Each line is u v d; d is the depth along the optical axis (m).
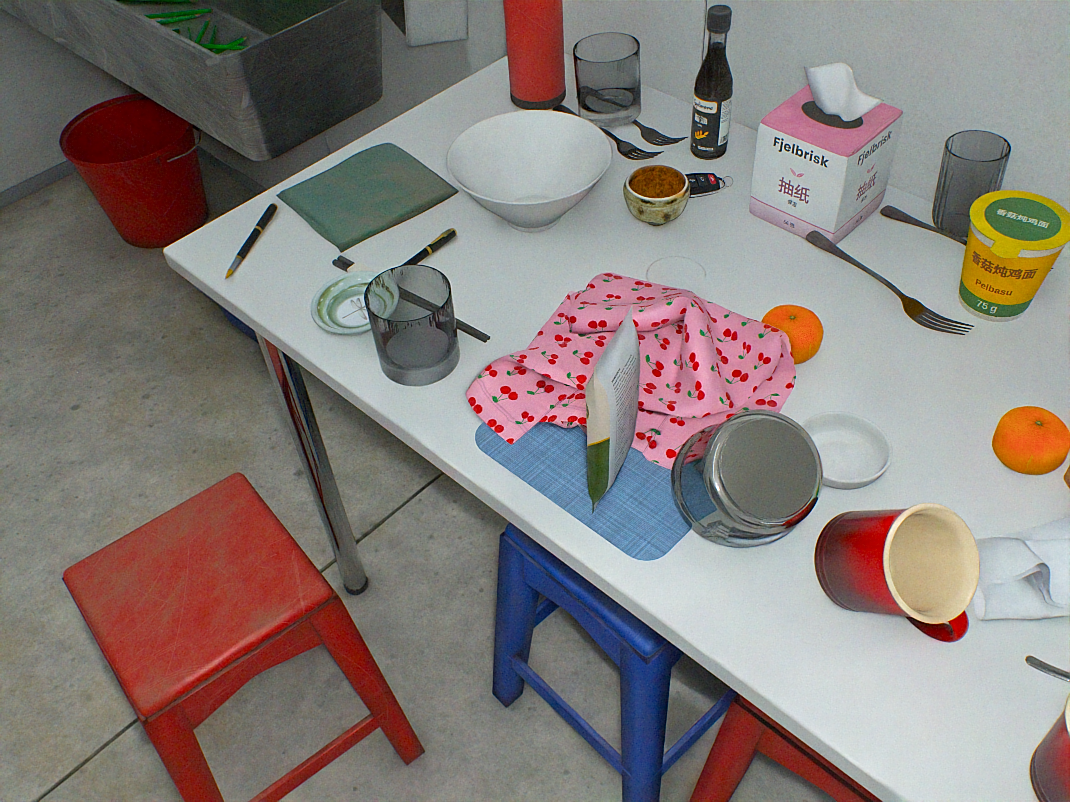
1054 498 0.882
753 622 0.814
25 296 2.320
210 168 2.644
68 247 2.440
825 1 1.134
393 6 1.655
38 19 1.817
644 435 0.945
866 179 1.102
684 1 1.272
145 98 2.407
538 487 0.918
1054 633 0.793
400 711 1.424
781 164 1.106
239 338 2.183
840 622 0.810
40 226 2.506
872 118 1.083
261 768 1.519
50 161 2.604
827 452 0.920
